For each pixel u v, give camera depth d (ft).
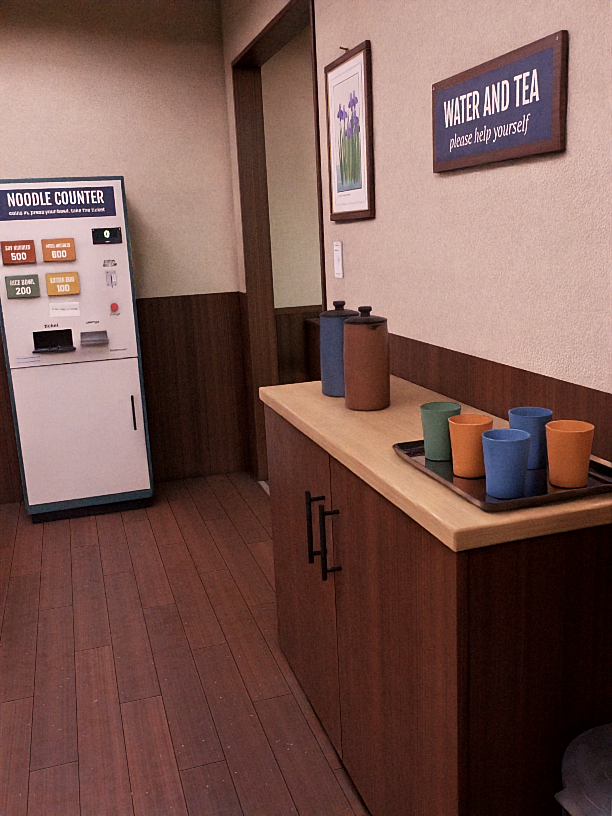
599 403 4.516
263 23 10.264
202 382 13.666
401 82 6.529
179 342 13.405
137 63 12.320
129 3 12.114
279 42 10.652
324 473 5.544
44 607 9.299
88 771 6.389
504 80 4.975
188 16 12.403
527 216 4.998
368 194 7.340
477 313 5.746
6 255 11.066
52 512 12.130
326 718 6.241
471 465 4.220
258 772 6.276
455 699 3.849
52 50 11.929
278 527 7.107
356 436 5.266
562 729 4.062
